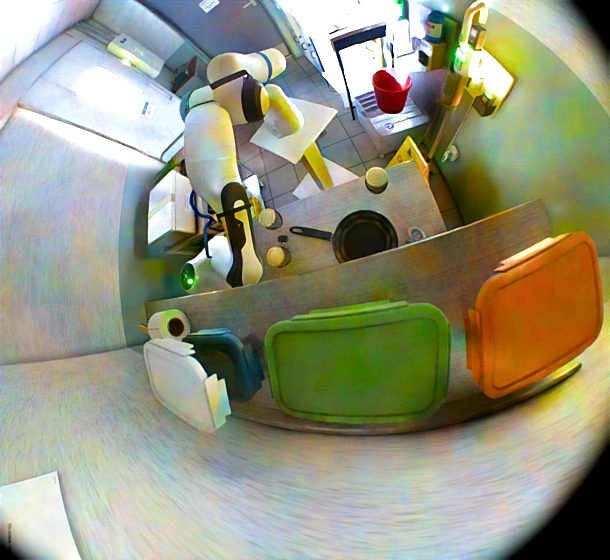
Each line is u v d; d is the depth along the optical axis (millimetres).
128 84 1001
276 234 695
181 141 1510
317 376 152
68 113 580
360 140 1314
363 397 125
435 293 156
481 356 74
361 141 1310
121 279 863
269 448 157
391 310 128
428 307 110
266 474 112
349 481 81
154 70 1226
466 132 516
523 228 89
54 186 575
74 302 594
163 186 897
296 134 741
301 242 640
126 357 591
